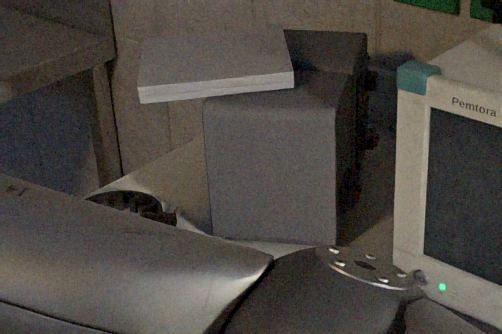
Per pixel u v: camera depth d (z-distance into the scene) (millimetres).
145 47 906
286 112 794
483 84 664
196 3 1263
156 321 335
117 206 942
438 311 329
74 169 1690
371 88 926
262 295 339
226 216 862
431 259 743
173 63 859
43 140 1728
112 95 1501
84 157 1646
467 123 666
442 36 1001
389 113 1075
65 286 329
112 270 333
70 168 1699
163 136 1447
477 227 699
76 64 1384
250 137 812
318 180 816
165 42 914
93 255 334
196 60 860
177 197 963
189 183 989
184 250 344
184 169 1018
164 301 334
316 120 787
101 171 1554
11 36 1443
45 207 346
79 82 1556
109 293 331
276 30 915
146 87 813
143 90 814
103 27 1410
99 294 330
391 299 332
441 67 696
